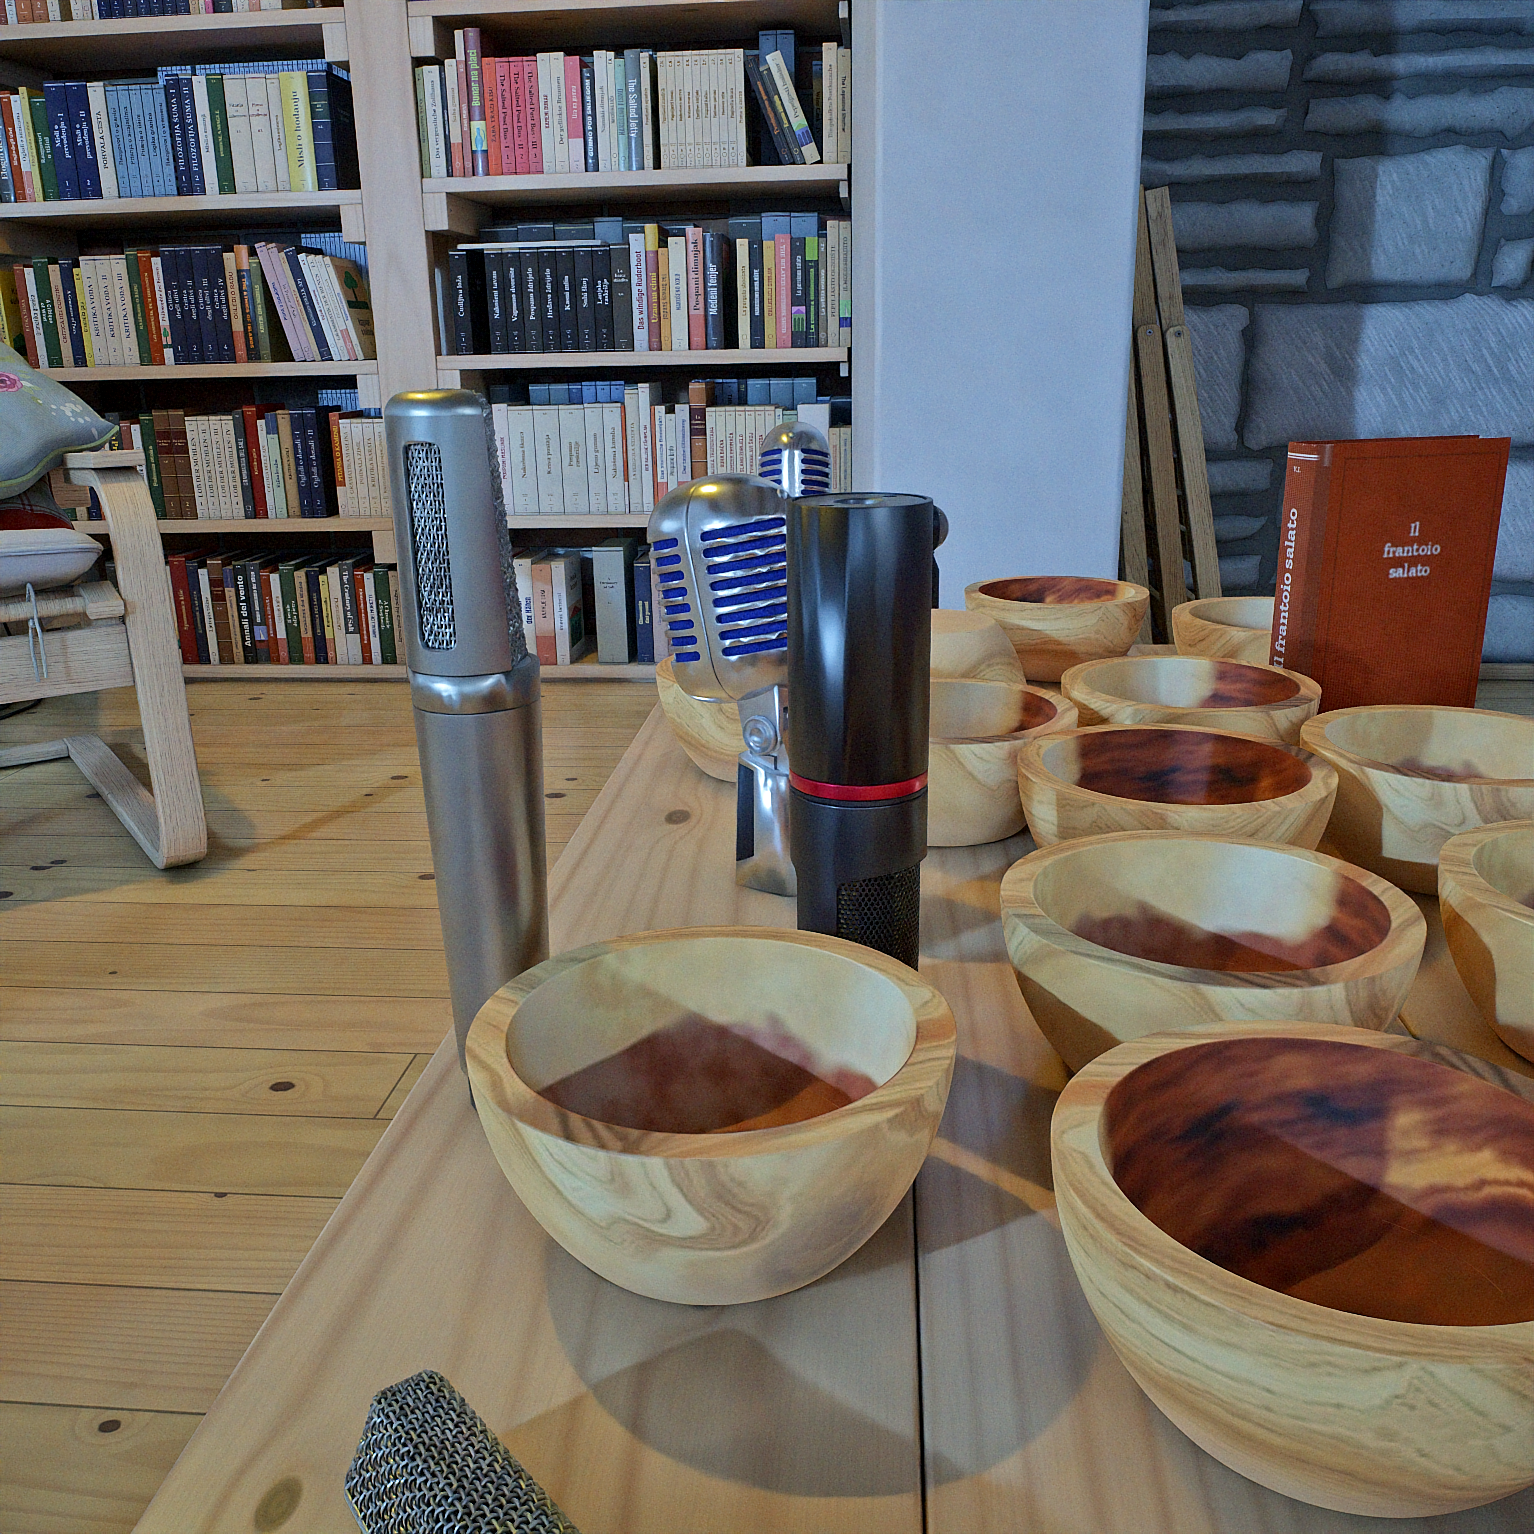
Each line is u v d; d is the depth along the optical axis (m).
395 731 2.464
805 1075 0.445
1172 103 2.462
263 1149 1.176
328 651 2.836
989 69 1.684
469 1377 0.350
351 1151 1.171
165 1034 1.379
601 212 2.823
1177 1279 0.284
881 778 0.452
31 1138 1.199
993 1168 0.433
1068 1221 0.320
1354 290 2.525
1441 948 0.580
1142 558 2.224
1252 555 2.680
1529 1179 0.345
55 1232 1.069
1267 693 0.798
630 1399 0.341
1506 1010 0.475
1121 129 1.690
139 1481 0.829
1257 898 0.524
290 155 2.553
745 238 2.669
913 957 0.484
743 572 0.609
